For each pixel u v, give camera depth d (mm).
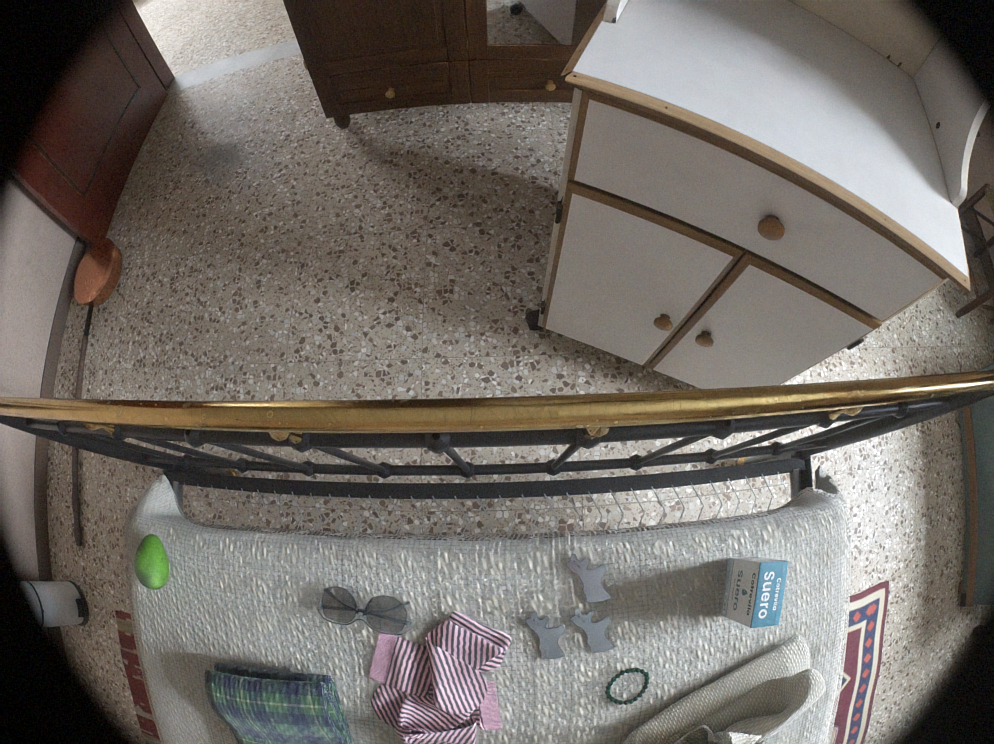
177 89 1706
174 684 568
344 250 1418
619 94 478
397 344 1336
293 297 1373
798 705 488
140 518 684
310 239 1430
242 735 523
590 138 575
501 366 1323
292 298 1372
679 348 1041
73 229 1237
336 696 586
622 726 592
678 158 545
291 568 656
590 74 479
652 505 1224
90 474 1186
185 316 1354
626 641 643
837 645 623
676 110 470
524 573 667
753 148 464
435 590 656
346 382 1303
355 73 1275
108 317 1352
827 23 577
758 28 539
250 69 1706
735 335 886
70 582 1048
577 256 863
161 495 745
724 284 760
